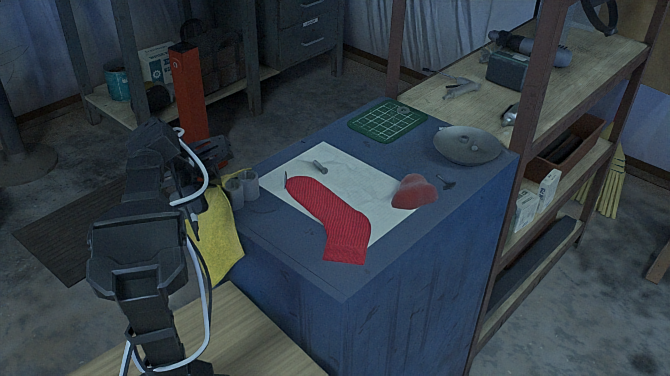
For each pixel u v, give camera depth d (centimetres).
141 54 297.3
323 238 106.2
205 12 359.4
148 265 59.0
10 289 213.1
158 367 72.9
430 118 140.8
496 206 132.4
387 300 107.8
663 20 178.6
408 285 112.5
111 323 201.9
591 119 204.4
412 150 129.6
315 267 100.3
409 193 112.0
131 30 236.0
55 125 303.5
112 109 282.3
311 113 318.3
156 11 332.9
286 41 306.4
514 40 173.4
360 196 116.0
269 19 299.4
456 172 123.3
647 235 244.3
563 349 197.1
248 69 298.3
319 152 128.0
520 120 127.2
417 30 333.8
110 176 269.3
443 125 138.3
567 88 159.1
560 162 197.0
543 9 112.3
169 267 59.1
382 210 112.7
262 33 308.4
